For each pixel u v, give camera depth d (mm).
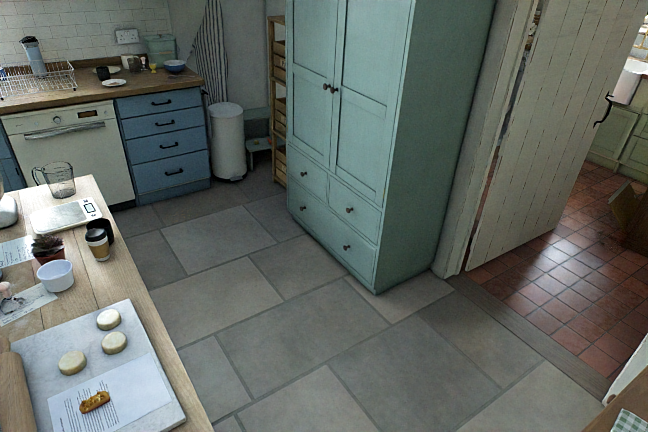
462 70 2013
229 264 2779
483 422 1955
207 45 3455
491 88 2059
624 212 3163
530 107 2251
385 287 2619
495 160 4239
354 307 2513
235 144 3488
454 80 2016
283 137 3289
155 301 2483
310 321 2409
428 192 2347
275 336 2310
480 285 2719
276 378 2097
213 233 3047
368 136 2153
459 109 2145
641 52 4144
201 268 2736
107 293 1323
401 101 1883
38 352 1110
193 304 2477
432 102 2003
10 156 2583
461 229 2554
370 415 1959
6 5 2682
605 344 2363
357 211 2414
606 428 985
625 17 2334
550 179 2813
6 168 2602
